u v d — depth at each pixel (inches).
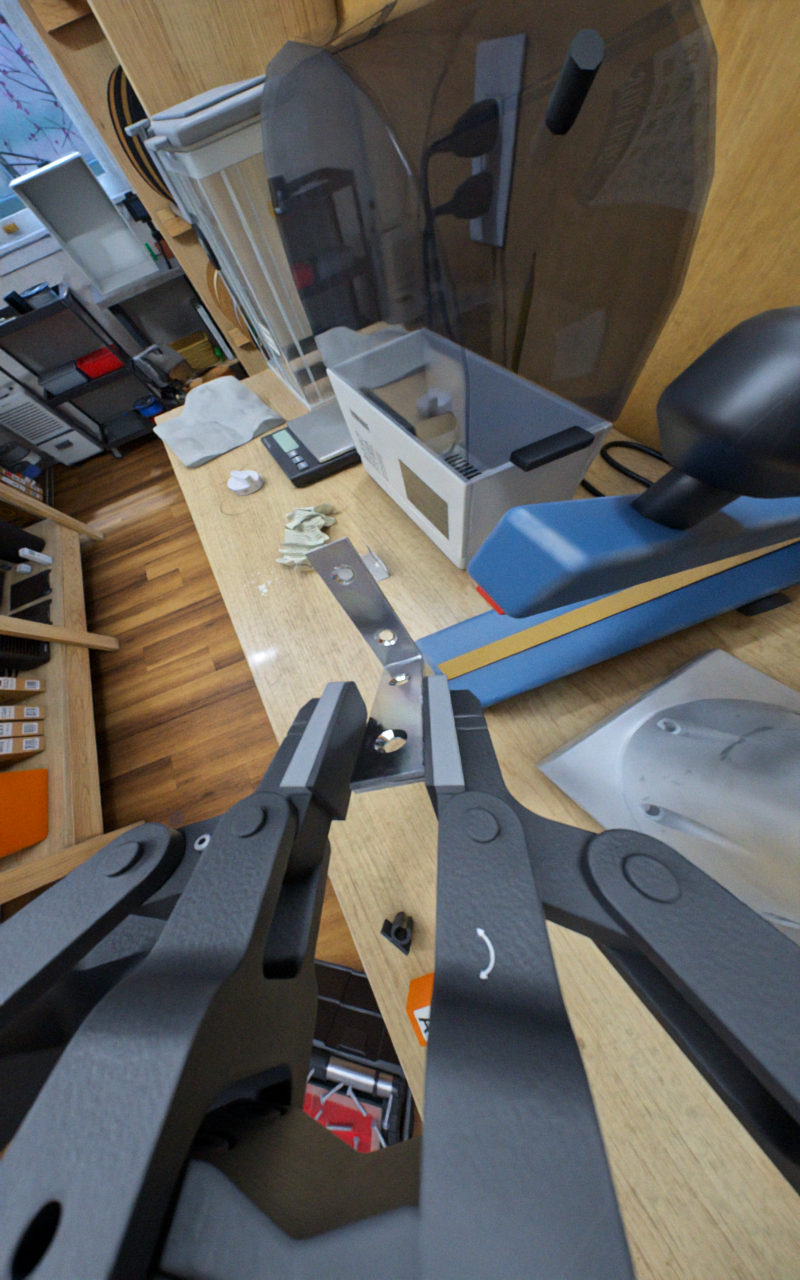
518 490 8.16
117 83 23.88
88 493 85.84
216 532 16.02
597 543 2.22
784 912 5.35
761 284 8.21
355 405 10.41
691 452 1.99
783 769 5.01
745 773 5.49
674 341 10.39
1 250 60.56
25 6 24.29
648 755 7.55
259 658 12.28
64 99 49.86
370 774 2.64
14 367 75.71
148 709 52.35
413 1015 6.76
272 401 20.58
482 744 2.35
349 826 9.19
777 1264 5.22
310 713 3.01
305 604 12.97
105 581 68.58
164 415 22.71
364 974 32.90
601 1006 6.79
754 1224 5.41
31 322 61.69
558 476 8.24
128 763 48.83
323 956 34.37
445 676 3.04
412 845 8.70
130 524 75.86
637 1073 6.32
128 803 46.08
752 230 7.83
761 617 9.45
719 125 7.34
